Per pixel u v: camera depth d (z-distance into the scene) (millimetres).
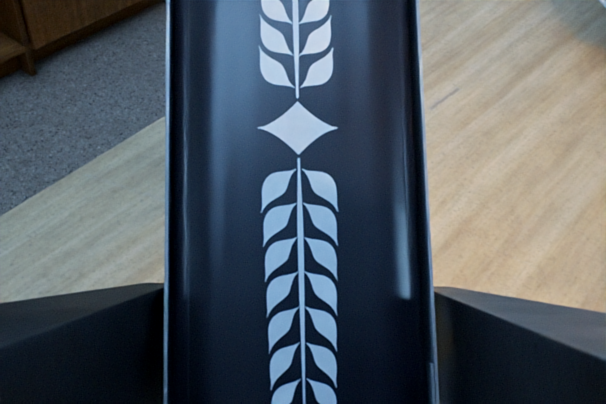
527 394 62
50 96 1858
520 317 72
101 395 73
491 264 415
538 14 632
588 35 612
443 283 402
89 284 384
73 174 443
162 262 398
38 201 425
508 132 506
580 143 503
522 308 81
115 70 1961
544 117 522
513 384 66
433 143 491
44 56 1977
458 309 89
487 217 443
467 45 586
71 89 1886
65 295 90
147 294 95
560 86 553
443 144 491
